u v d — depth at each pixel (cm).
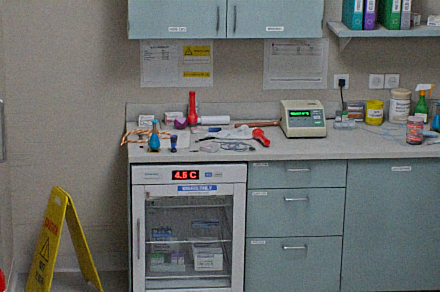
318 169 521.5
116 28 550.4
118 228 585.9
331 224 531.6
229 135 535.3
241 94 568.1
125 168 575.2
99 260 590.6
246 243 530.5
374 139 539.0
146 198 514.8
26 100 558.0
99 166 573.4
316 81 569.2
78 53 552.6
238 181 516.3
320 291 543.0
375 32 531.6
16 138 564.1
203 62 560.0
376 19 562.0
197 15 517.8
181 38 520.7
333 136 543.1
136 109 563.4
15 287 568.8
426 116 565.4
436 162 526.3
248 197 522.7
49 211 549.0
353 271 541.1
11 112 559.3
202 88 565.0
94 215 582.2
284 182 522.0
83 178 574.7
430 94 562.5
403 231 536.6
